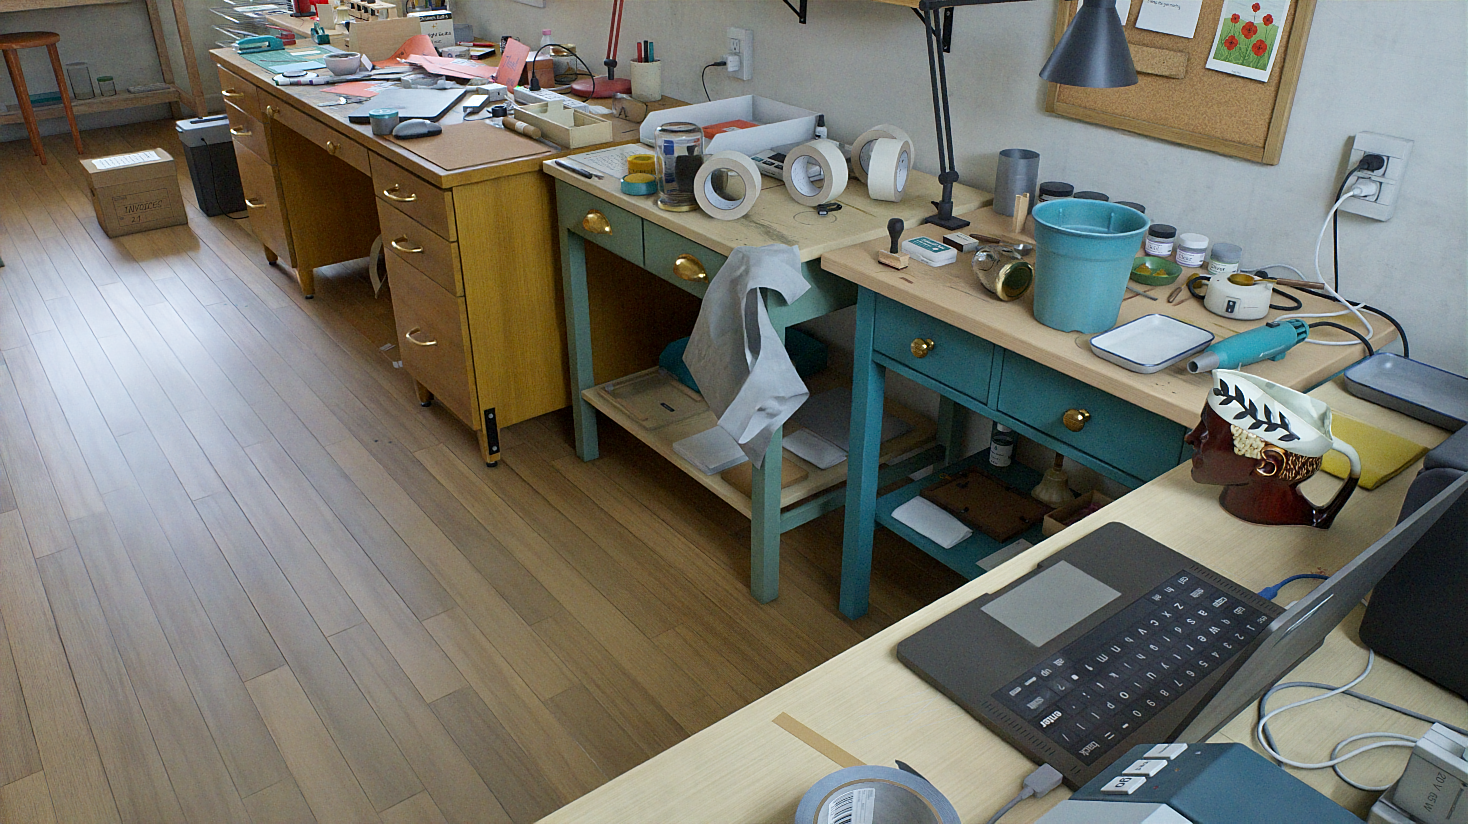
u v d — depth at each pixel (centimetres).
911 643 92.0
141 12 559.4
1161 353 151.2
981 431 241.4
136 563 232.8
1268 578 101.6
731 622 216.3
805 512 219.3
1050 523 199.0
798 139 245.0
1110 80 161.4
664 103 285.3
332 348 328.1
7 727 190.2
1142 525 109.3
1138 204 189.1
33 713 193.2
